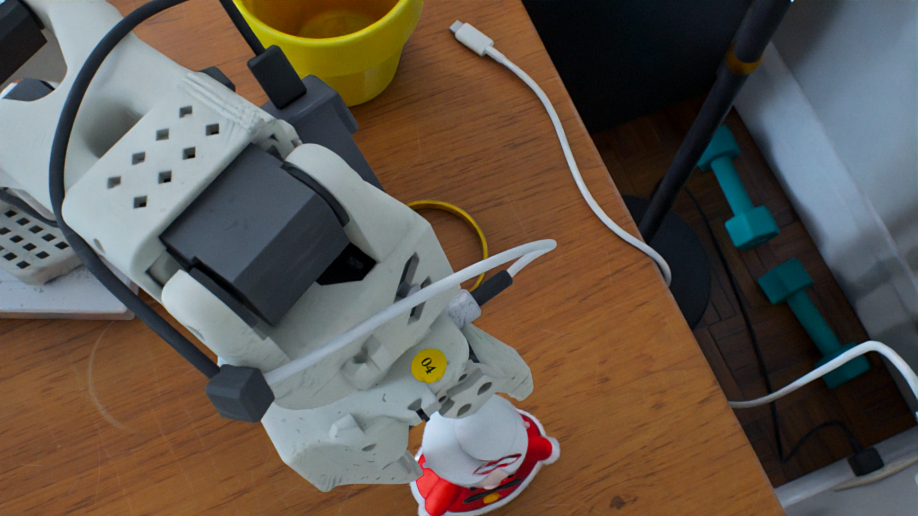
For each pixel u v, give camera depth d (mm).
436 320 275
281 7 527
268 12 513
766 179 1466
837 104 1265
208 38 563
